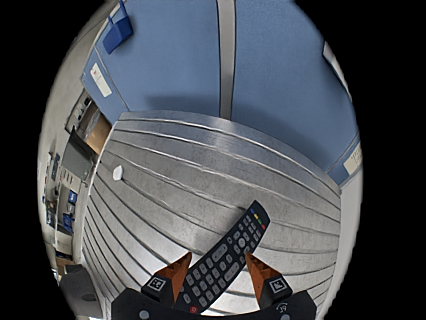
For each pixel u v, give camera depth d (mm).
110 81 416
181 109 529
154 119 357
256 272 74
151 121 374
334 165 200
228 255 124
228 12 120
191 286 97
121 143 374
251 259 95
